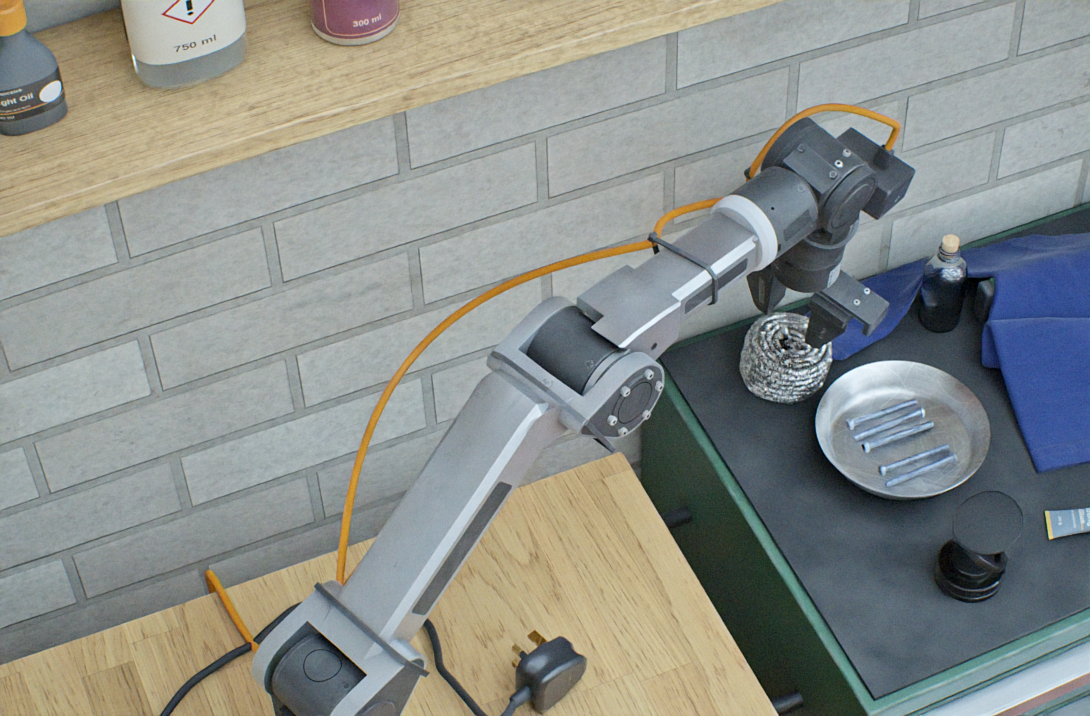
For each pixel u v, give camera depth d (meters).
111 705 1.512
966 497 1.681
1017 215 1.901
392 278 1.614
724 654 1.535
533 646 1.544
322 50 1.278
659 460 1.859
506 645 1.545
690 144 1.648
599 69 1.547
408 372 1.700
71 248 1.452
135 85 1.261
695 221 1.717
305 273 1.570
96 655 1.543
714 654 1.535
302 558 1.816
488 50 1.274
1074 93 1.808
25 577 1.679
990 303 1.794
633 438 1.895
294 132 1.236
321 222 1.539
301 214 1.525
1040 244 1.870
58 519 1.647
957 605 1.607
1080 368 1.748
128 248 1.475
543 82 1.533
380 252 1.588
